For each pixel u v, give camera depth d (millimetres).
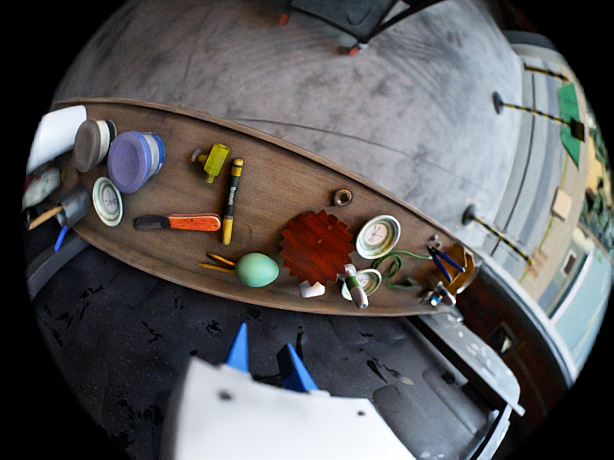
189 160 221
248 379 73
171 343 201
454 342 513
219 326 296
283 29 634
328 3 459
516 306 1064
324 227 295
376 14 515
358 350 383
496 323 1426
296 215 308
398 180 1299
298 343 347
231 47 628
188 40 497
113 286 198
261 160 252
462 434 116
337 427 54
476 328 1710
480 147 1307
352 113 998
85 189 151
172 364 168
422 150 1214
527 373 607
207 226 265
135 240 248
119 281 220
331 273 288
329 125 1012
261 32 617
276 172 266
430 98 1007
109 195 184
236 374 71
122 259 222
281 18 528
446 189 1453
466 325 1872
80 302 102
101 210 182
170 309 264
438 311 619
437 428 156
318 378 272
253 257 290
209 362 213
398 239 390
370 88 928
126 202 211
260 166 256
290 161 262
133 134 127
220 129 214
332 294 429
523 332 975
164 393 115
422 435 145
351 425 58
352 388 265
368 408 78
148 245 262
